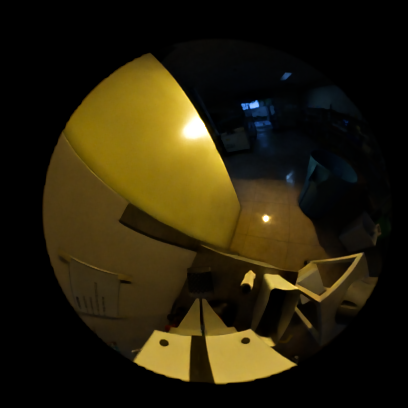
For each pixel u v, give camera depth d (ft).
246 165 6.562
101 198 0.230
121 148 0.455
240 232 3.918
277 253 2.709
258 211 4.069
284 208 3.494
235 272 0.766
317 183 1.584
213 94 5.332
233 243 3.773
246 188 5.195
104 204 0.254
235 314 0.451
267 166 5.491
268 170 5.232
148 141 0.719
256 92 5.232
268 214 3.749
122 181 0.598
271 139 8.040
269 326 0.184
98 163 0.270
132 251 0.427
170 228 0.746
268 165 5.506
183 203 1.488
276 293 0.452
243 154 7.937
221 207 2.723
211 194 2.191
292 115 6.581
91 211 0.169
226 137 6.975
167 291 0.659
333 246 1.394
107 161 0.363
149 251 0.559
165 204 1.185
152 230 0.588
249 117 7.355
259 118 23.277
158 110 0.578
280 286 0.278
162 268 0.655
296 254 2.288
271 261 2.656
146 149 0.742
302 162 4.190
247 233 3.746
